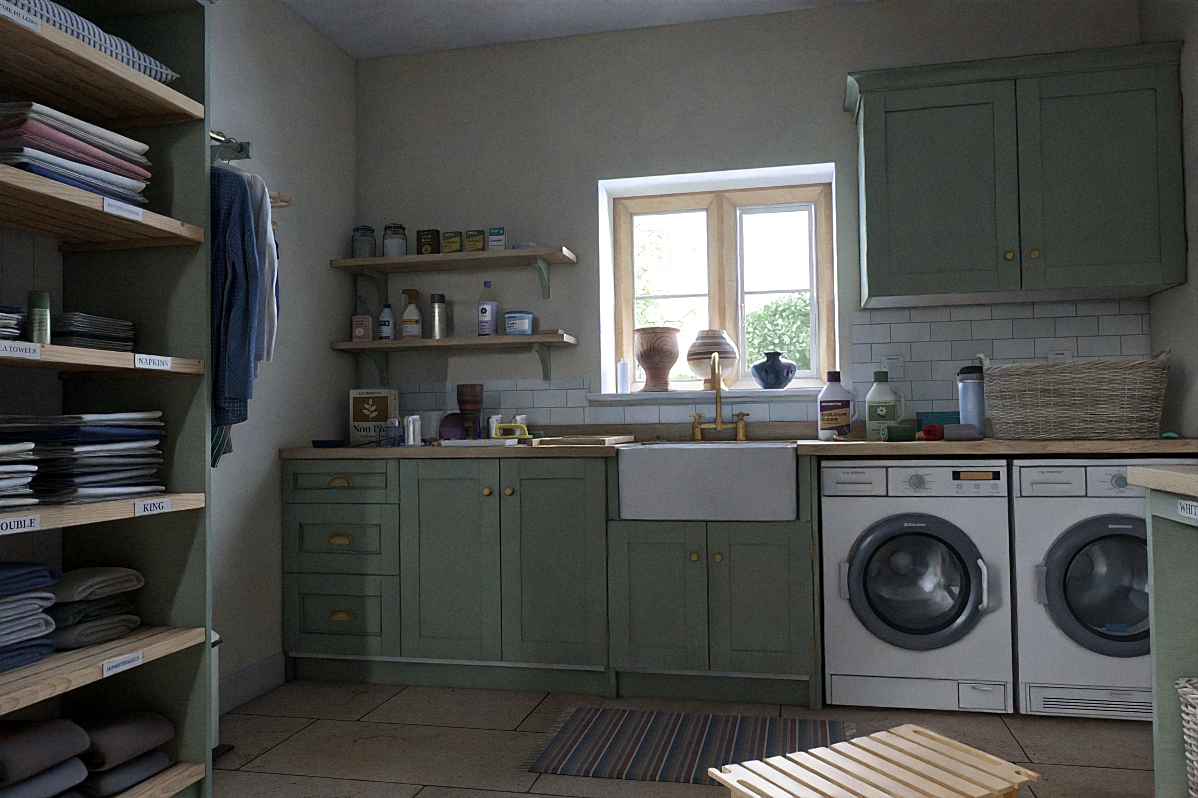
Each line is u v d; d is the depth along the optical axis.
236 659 3.156
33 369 2.330
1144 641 2.778
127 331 2.245
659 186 3.948
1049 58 3.114
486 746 2.714
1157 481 1.720
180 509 2.225
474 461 3.273
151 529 2.351
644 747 2.661
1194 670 1.808
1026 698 2.890
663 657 3.105
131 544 2.363
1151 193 3.060
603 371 3.857
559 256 3.691
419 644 3.303
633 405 3.775
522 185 3.913
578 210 3.855
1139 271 3.055
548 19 3.724
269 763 2.602
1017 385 2.985
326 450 3.387
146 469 2.240
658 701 3.130
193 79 2.357
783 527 3.028
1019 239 3.157
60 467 2.023
